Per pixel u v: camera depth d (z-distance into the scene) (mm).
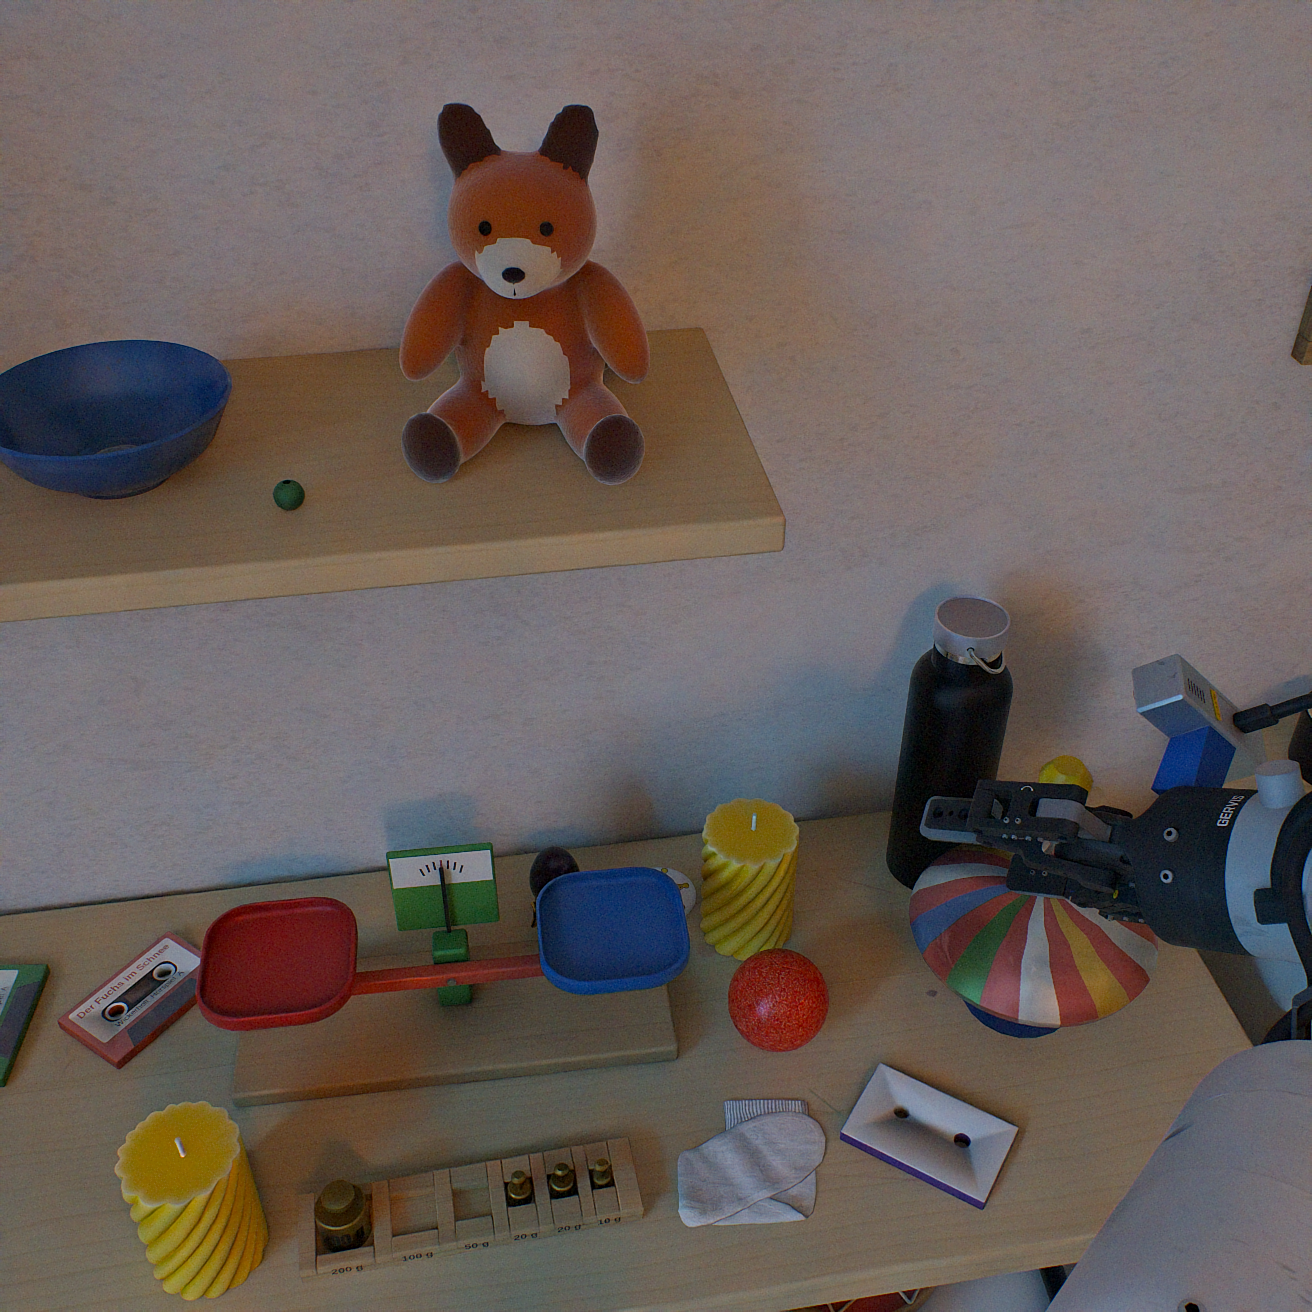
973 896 986
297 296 865
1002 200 905
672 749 1137
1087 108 878
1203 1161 370
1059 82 865
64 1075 990
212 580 705
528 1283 875
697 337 905
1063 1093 984
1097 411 1013
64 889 1117
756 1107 970
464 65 802
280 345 882
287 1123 961
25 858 1092
